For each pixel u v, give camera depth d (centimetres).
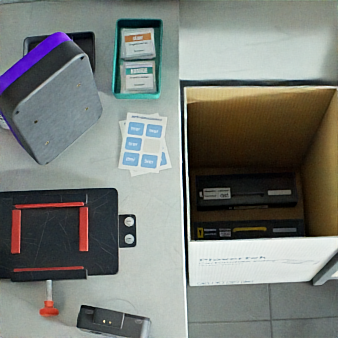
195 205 180.6
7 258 92.2
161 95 101.5
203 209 178.0
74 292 93.6
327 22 117.3
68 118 90.4
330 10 113.4
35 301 92.6
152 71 101.0
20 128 81.6
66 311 92.9
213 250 135.6
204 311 175.6
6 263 92.1
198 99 140.1
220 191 177.0
